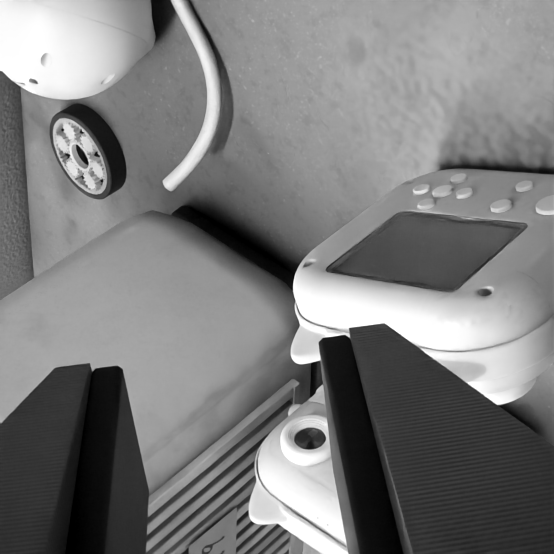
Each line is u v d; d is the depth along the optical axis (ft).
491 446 0.175
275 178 1.608
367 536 0.171
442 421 0.185
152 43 1.610
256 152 1.608
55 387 0.218
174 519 1.489
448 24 1.233
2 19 1.446
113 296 1.550
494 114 1.254
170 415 1.437
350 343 0.225
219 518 1.589
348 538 0.204
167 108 1.710
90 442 0.203
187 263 1.599
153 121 1.756
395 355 0.212
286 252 1.683
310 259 1.203
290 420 1.491
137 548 0.212
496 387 1.044
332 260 1.182
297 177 1.570
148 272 1.586
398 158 1.405
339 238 1.226
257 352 1.523
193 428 1.457
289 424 1.453
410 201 1.253
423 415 0.188
